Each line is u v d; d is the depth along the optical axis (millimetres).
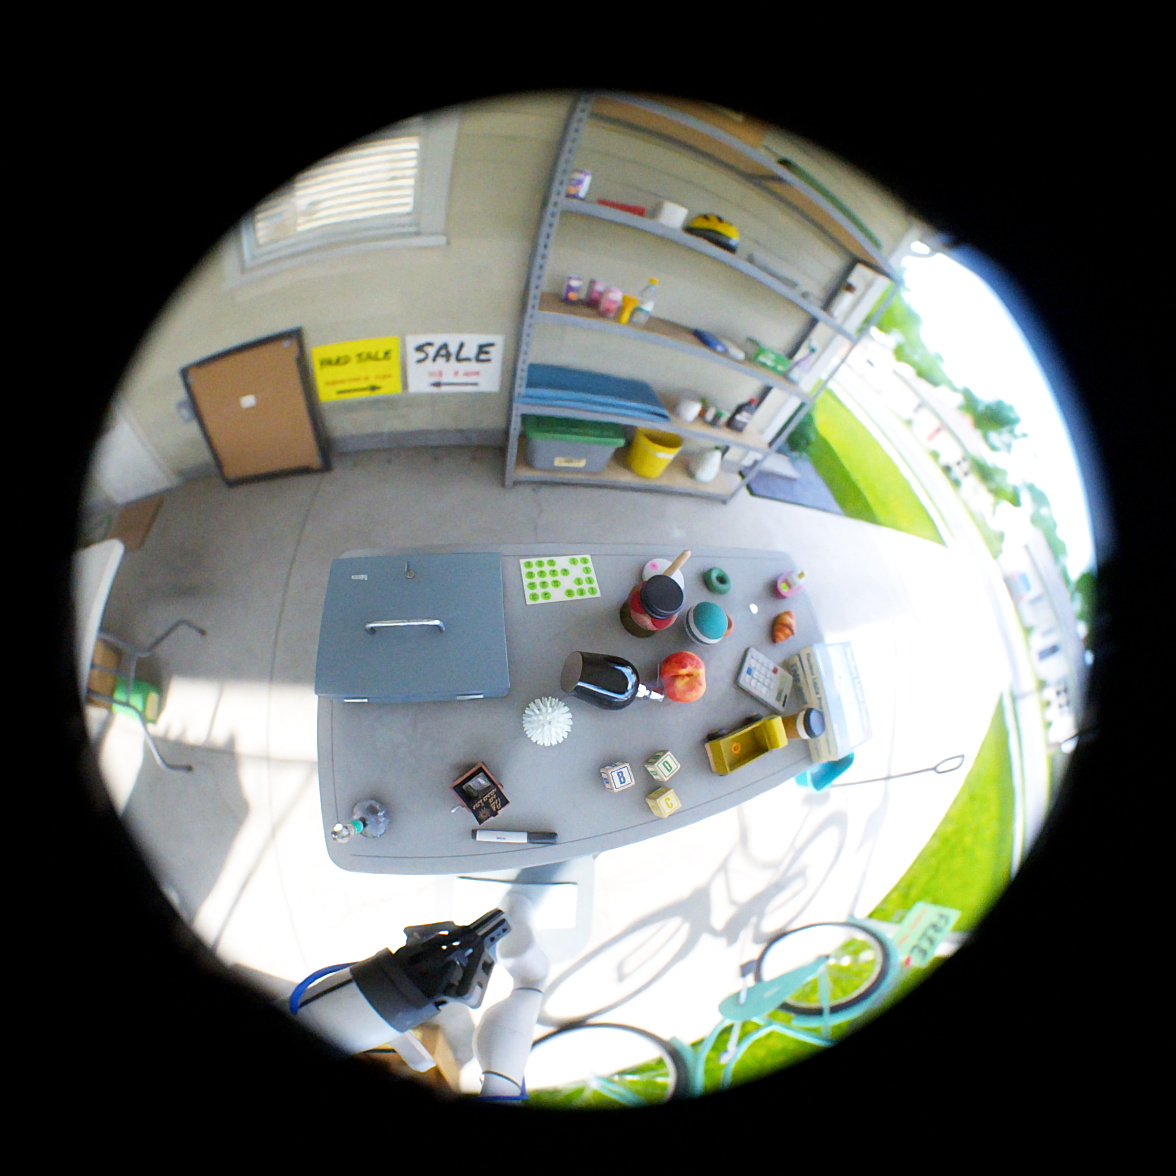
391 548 586
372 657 410
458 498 1569
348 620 421
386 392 1245
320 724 415
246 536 1154
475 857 396
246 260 380
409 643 435
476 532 1507
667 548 757
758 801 1244
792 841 1173
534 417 1448
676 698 546
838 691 597
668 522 1851
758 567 819
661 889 989
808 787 990
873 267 627
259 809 718
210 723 767
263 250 401
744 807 1219
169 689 717
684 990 741
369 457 1554
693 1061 324
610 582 675
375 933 651
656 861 1045
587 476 1713
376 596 450
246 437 1069
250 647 973
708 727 586
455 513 1525
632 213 599
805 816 1246
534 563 649
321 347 931
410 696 426
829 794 1328
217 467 1079
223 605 987
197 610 919
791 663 684
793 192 427
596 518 1724
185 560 969
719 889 1018
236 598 1025
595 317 931
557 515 1669
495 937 193
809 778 986
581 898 710
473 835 399
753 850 1127
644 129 336
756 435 1679
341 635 409
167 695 701
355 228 538
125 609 689
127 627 670
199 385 693
